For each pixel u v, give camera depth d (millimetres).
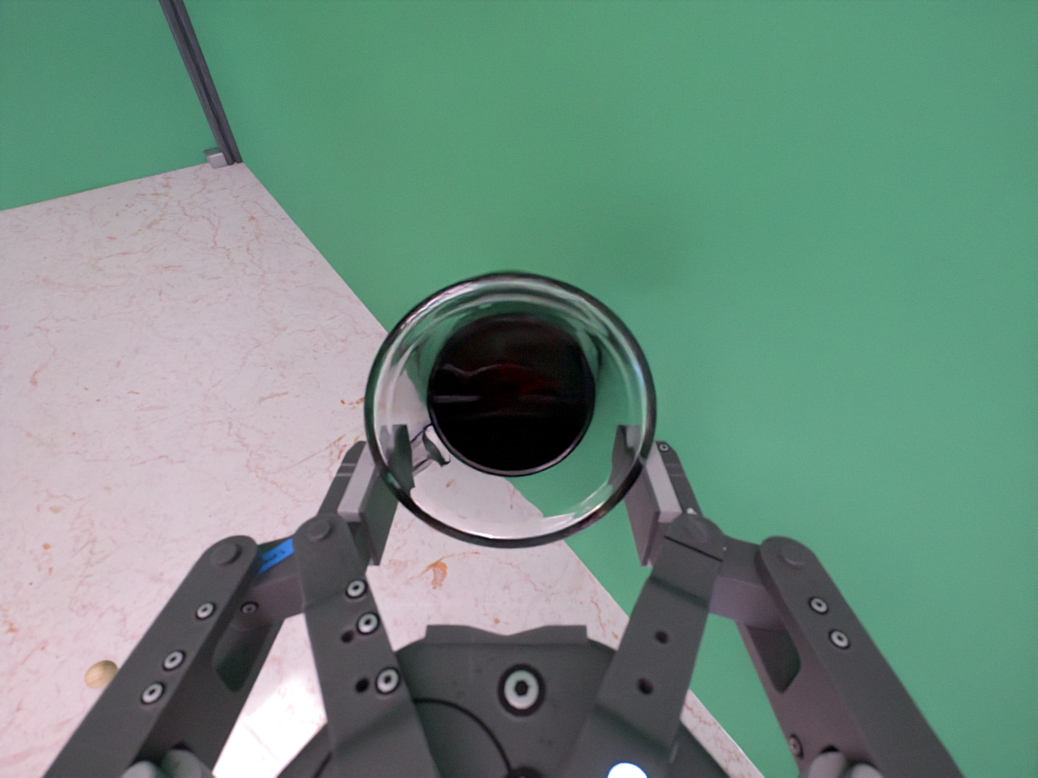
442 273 328
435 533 388
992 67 92
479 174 238
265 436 415
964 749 180
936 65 98
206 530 364
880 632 183
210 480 387
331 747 70
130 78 514
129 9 477
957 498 137
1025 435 117
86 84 494
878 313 129
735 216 147
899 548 159
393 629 344
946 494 139
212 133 600
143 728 71
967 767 183
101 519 358
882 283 125
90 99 504
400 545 379
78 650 311
